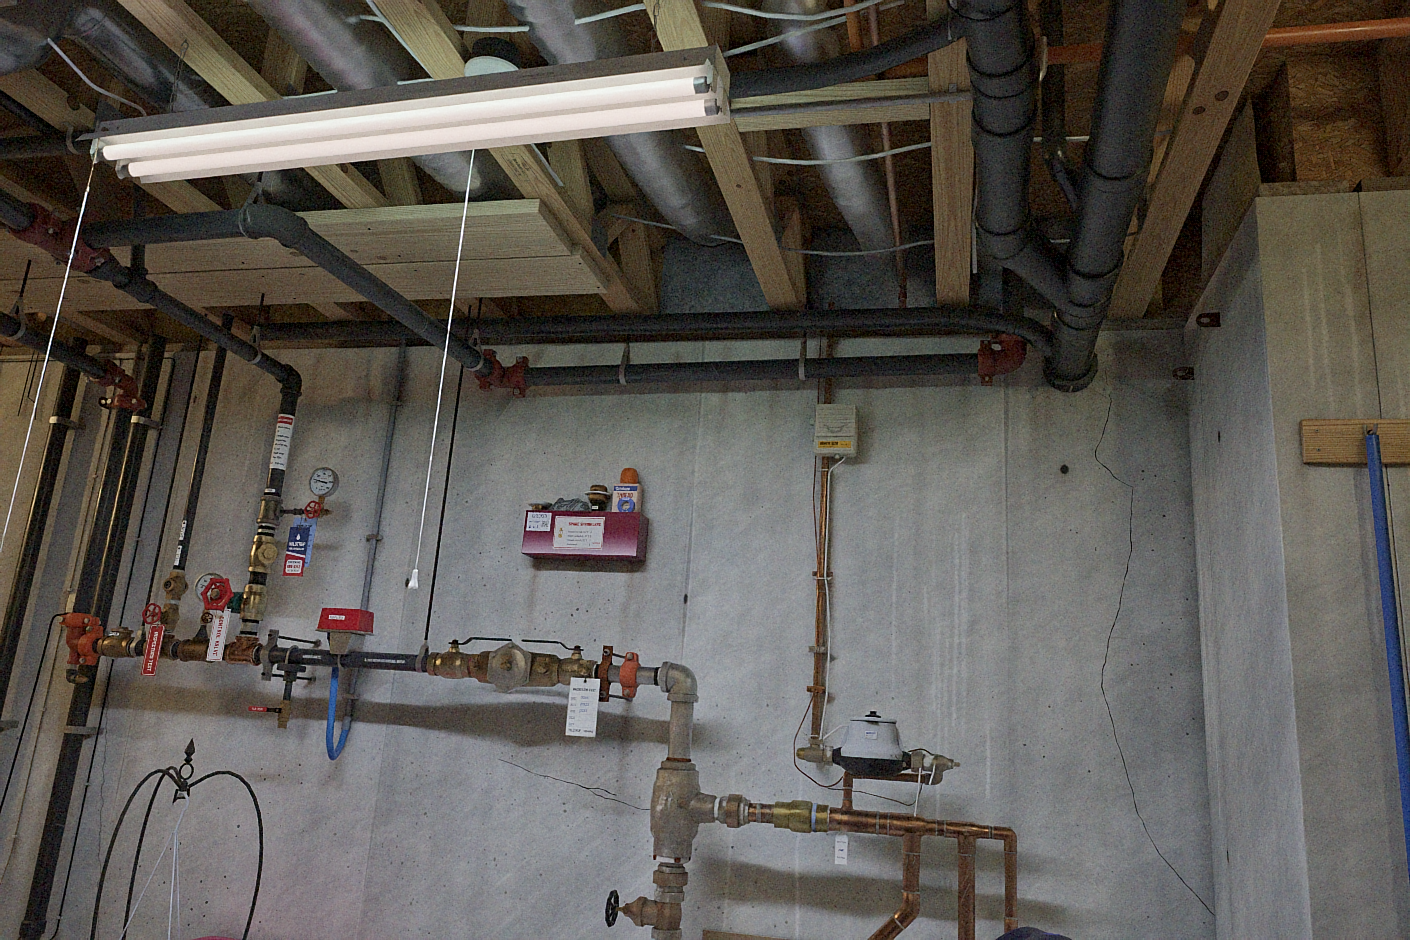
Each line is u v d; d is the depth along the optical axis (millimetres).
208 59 2085
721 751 2934
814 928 2759
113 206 3050
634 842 2922
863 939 2726
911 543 2969
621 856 2919
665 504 3165
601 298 3438
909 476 3021
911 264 3223
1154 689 2728
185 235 2278
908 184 3051
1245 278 2325
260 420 3572
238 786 3234
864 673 2903
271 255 2879
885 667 2895
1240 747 2344
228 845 3190
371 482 3412
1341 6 2231
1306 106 2362
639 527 3069
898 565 2961
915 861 2519
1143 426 2911
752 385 3204
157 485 3597
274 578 3398
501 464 3324
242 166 1996
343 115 1830
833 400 3133
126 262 2991
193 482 3273
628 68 1633
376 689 3216
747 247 2729
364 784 3144
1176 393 2915
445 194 3293
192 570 3476
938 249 2669
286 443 3242
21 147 2391
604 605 3124
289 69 2310
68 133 2362
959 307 2960
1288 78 2388
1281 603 2057
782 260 2790
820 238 3347
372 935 3018
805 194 3146
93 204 3043
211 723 3311
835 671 2922
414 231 2679
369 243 2765
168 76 2245
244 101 2221
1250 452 2278
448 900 2995
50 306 3374
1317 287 2174
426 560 3294
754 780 2893
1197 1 2191
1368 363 2112
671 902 2603
